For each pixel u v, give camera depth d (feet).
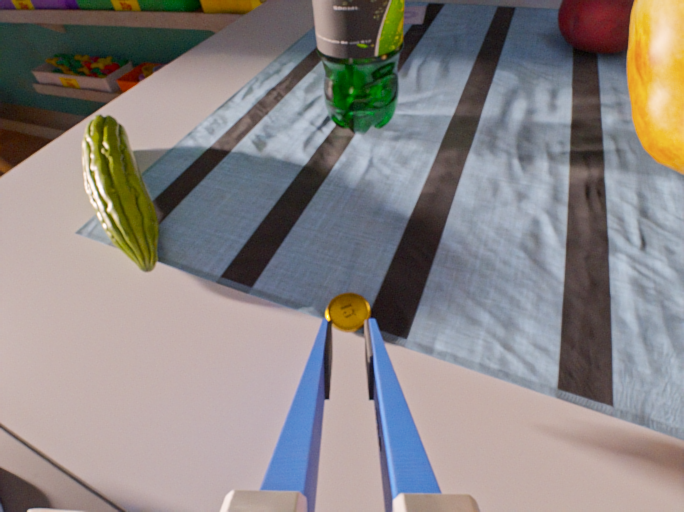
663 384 0.526
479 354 0.583
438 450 0.503
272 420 0.549
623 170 0.831
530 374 0.555
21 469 0.419
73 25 3.817
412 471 0.254
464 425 0.520
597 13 1.084
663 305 0.607
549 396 0.535
